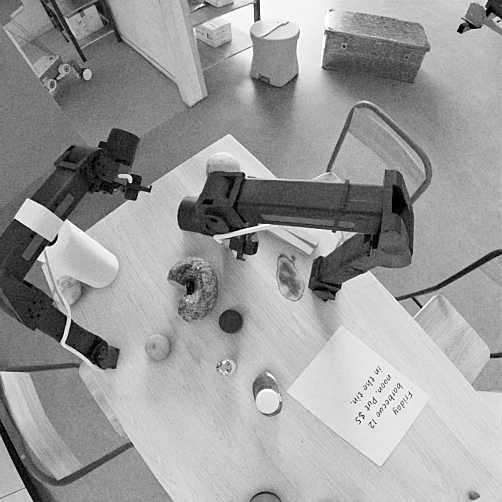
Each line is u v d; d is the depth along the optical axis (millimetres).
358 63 2009
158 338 664
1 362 1393
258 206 372
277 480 563
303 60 2179
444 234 1536
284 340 687
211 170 809
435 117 1885
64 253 563
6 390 615
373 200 326
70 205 417
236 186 390
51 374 1364
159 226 824
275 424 614
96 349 579
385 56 1889
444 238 1527
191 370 671
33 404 677
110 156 467
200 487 563
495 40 2352
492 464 518
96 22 2335
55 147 1504
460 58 2187
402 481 535
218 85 2103
